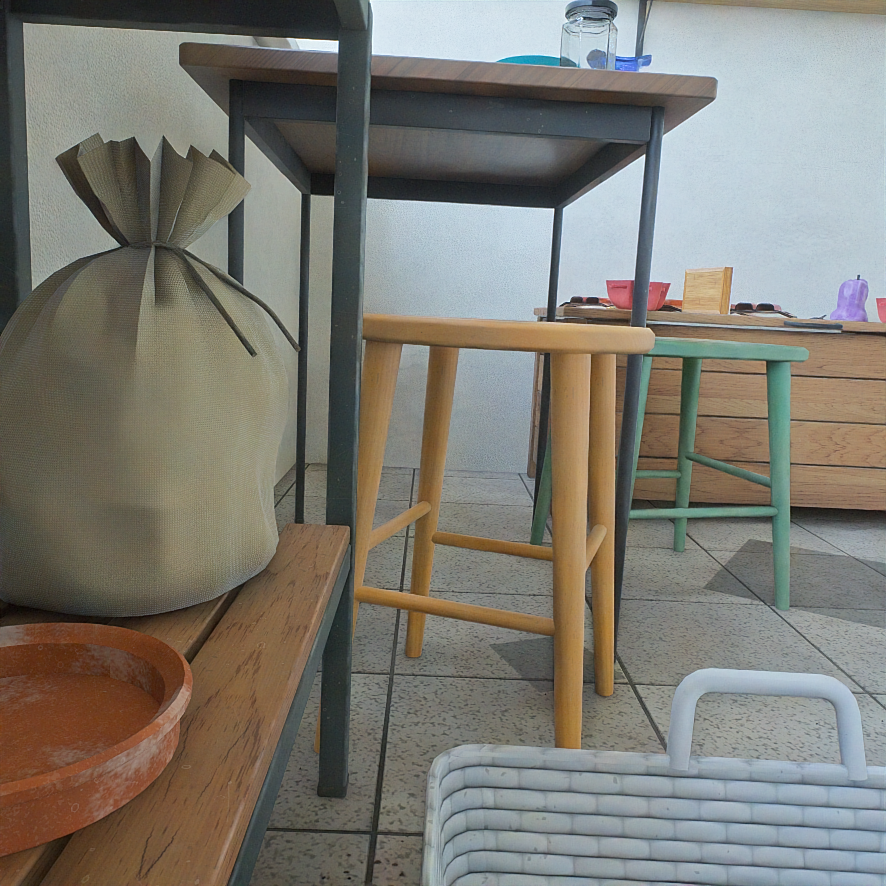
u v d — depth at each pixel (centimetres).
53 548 42.9
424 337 67.6
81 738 32.2
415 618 100.8
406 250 215.9
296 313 214.3
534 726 86.6
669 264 217.5
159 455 43.3
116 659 37.1
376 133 113.8
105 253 48.1
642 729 87.2
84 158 43.5
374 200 213.6
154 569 43.8
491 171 139.5
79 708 34.5
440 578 133.1
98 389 42.0
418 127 91.4
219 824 28.2
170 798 29.6
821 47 209.0
